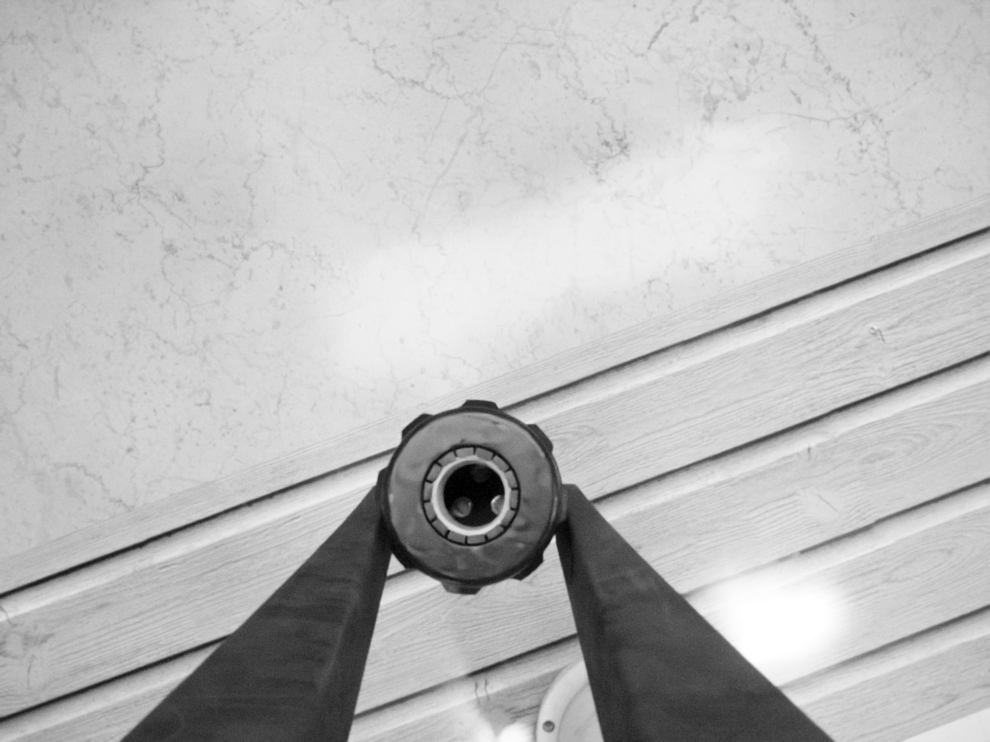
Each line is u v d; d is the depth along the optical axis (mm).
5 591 525
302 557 523
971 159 529
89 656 522
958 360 524
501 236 531
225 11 541
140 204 535
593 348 527
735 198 530
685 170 531
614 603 91
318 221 533
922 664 514
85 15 542
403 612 521
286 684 74
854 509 520
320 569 99
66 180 536
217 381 528
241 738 66
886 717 513
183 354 530
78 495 526
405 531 106
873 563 518
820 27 534
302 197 534
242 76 538
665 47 535
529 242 530
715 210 529
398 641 520
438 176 533
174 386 529
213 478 525
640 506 522
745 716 69
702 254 528
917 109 531
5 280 534
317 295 530
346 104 536
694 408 525
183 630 522
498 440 108
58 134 538
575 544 111
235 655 79
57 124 538
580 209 531
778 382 525
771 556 519
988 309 525
